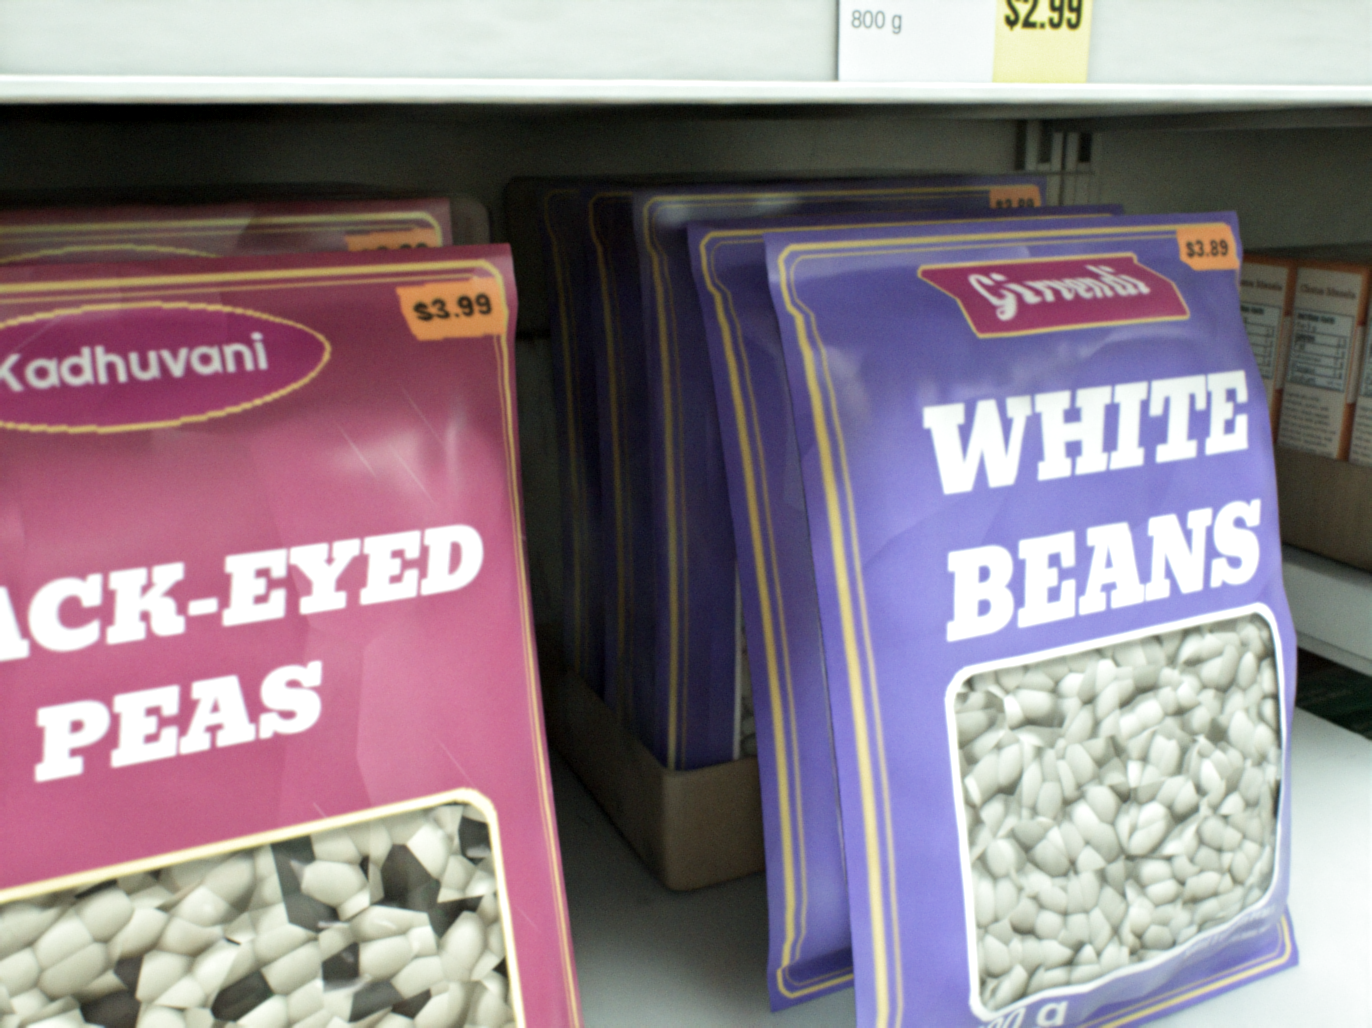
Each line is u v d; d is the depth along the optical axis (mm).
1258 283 563
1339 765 489
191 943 224
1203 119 539
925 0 230
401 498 234
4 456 211
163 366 224
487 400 248
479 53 200
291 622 227
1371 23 279
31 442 212
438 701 239
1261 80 270
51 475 212
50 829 212
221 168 478
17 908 213
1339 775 482
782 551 336
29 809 211
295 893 231
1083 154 642
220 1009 226
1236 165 690
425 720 237
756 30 219
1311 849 432
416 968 240
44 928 214
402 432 234
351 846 235
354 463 230
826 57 226
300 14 188
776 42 221
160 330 237
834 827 337
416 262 257
